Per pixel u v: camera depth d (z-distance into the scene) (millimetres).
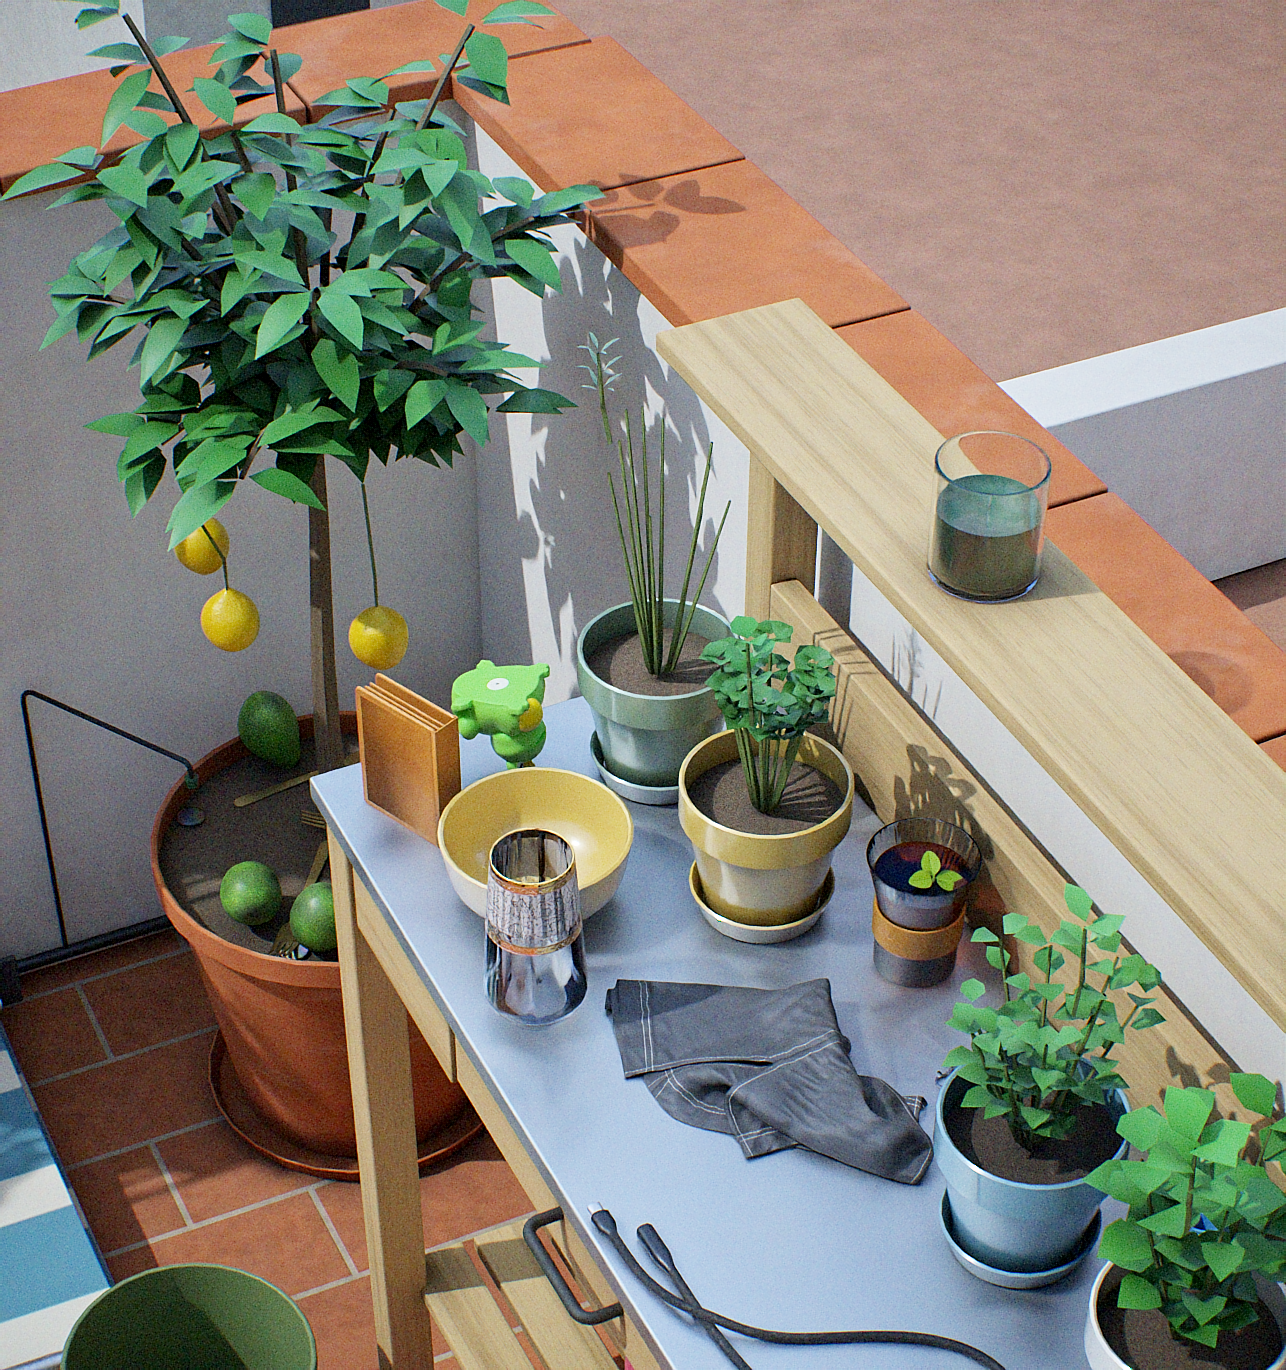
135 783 3194
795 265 2514
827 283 2489
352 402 2423
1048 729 1789
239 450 2417
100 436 2906
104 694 3101
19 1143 2949
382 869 2185
